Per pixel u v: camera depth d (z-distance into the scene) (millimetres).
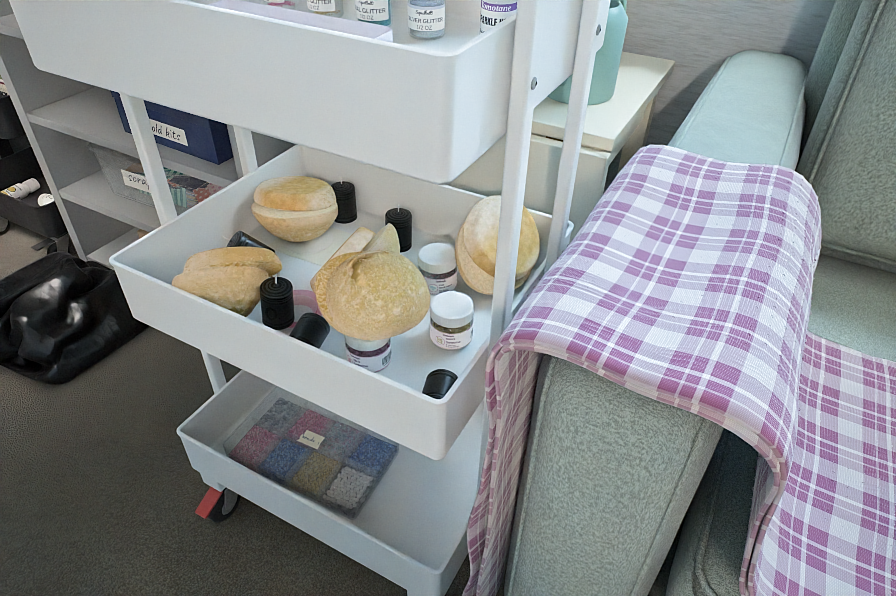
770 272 474
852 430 585
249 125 458
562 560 553
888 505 525
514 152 461
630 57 1035
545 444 487
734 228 525
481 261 729
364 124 406
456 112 380
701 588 504
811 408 603
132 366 1233
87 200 1298
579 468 473
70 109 1235
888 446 572
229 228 830
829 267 795
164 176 718
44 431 1108
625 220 536
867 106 705
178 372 1223
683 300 453
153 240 727
